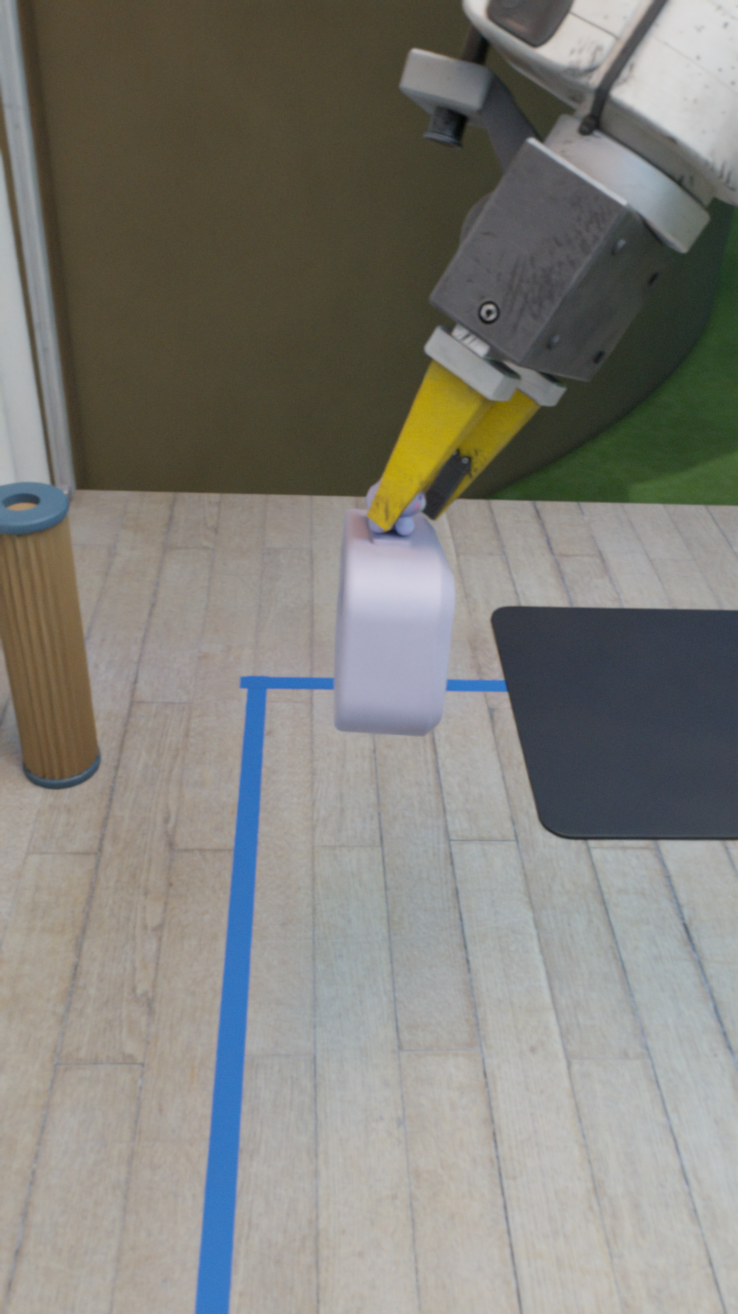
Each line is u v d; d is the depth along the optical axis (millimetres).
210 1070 678
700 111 368
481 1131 655
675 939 782
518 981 745
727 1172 642
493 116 421
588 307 407
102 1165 625
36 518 734
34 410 1176
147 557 1172
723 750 951
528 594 1151
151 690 985
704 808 890
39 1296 567
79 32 1810
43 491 766
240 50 1973
